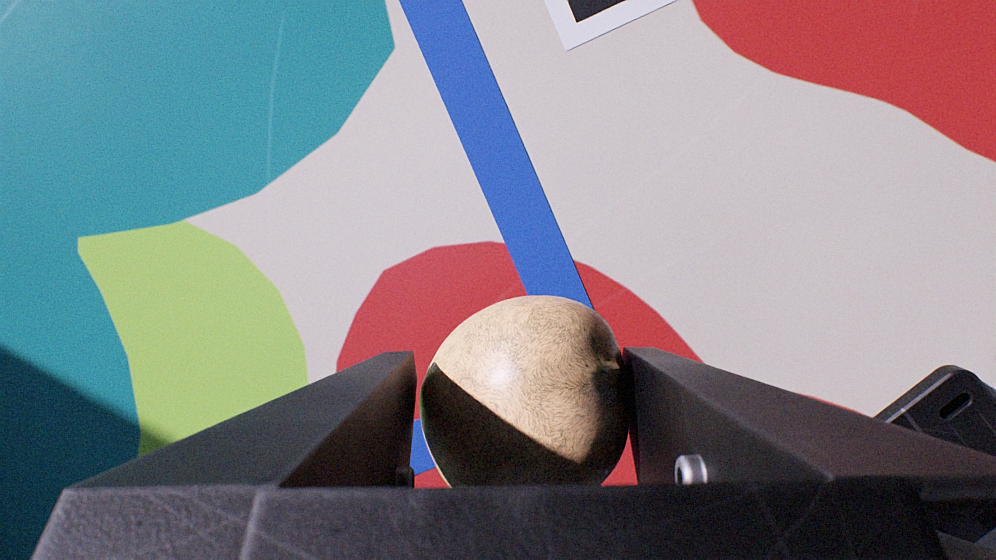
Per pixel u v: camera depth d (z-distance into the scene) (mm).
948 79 300
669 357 134
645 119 309
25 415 345
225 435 77
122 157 323
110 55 317
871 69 301
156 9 313
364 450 96
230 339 333
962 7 295
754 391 97
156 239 328
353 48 311
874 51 300
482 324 147
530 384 133
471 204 318
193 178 323
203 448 72
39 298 335
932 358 318
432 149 315
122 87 318
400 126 315
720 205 313
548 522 51
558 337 137
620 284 320
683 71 305
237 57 314
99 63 317
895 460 62
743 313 319
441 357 153
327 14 309
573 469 132
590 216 316
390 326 328
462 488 53
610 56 306
